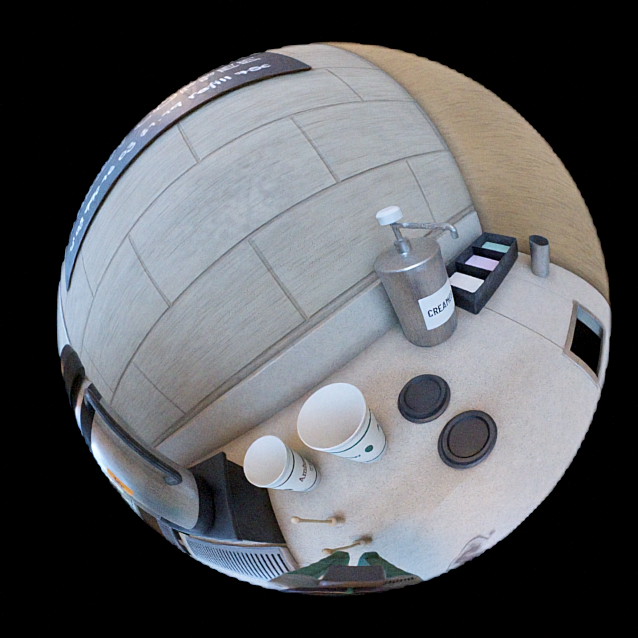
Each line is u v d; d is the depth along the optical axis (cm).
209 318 35.4
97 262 17.8
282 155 29.2
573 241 16.2
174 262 29.1
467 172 40.9
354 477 26.1
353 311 44.0
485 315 35.9
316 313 43.3
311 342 42.9
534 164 14.6
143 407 33.4
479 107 13.3
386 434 30.0
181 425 39.7
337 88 23.3
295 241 36.7
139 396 32.3
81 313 16.5
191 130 18.0
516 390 21.4
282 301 39.9
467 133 27.6
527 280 33.3
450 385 30.4
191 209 26.9
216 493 19.8
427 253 29.7
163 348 32.9
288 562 11.3
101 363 24.0
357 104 27.3
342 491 24.6
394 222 30.8
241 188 29.2
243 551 12.8
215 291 34.3
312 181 33.3
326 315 44.3
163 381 34.7
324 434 26.7
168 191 23.0
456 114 23.6
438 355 36.4
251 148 26.3
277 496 27.3
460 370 31.2
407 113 31.0
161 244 26.6
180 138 17.7
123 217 19.0
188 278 31.3
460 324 38.5
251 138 25.2
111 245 19.5
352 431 30.7
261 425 45.2
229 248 32.6
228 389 41.7
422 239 34.6
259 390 42.4
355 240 40.7
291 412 44.4
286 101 22.7
